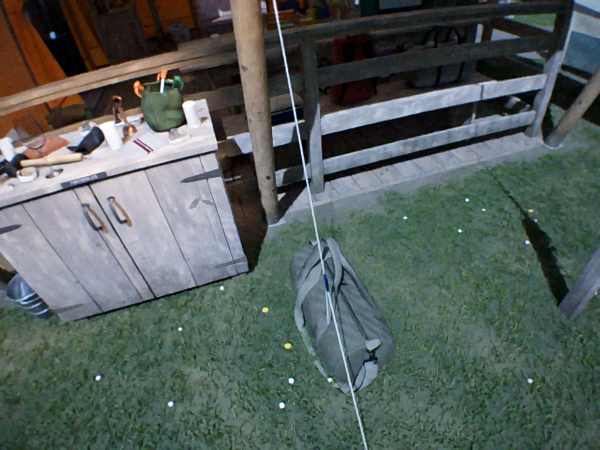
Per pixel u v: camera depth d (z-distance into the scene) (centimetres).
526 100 285.0
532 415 104.5
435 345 130.5
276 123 191.4
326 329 118.9
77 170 113.0
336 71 170.5
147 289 150.9
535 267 152.9
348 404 117.1
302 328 142.7
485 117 269.2
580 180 195.7
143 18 640.5
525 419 104.0
